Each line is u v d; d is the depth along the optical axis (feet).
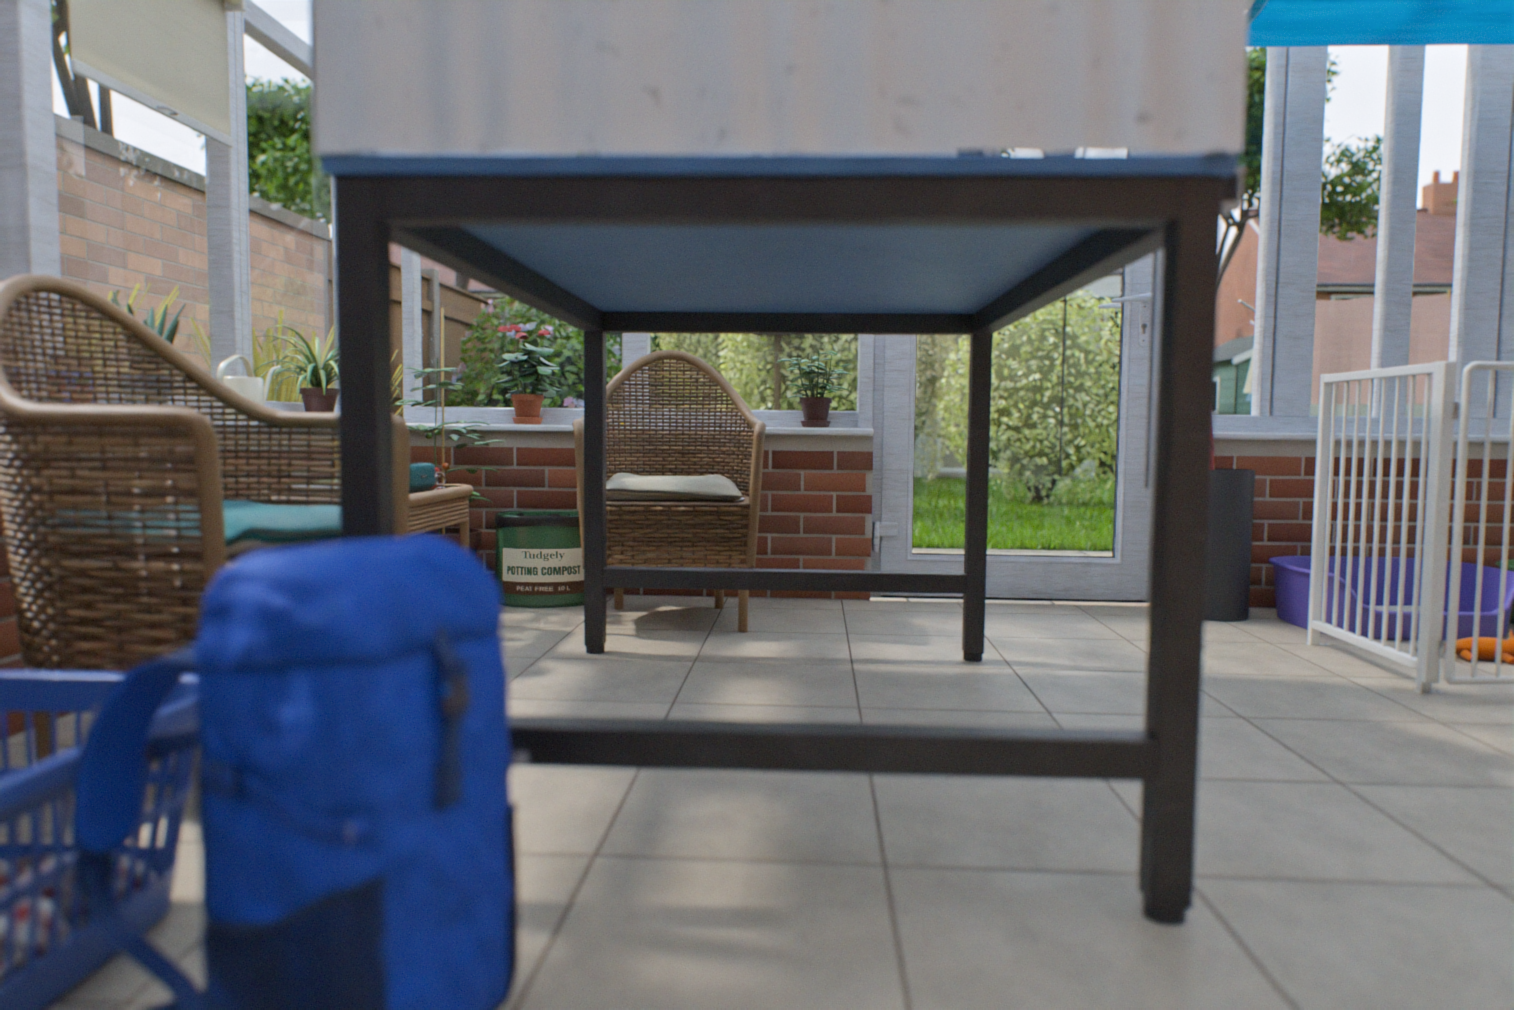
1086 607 11.449
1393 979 3.680
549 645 9.153
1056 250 5.491
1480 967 3.769
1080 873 4.537
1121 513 11.724
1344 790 5.634
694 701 7.325
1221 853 4.770
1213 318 3.892
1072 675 8.235
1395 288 11.540
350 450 4.075
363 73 3.863
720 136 3.839
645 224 4.082
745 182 3.933
